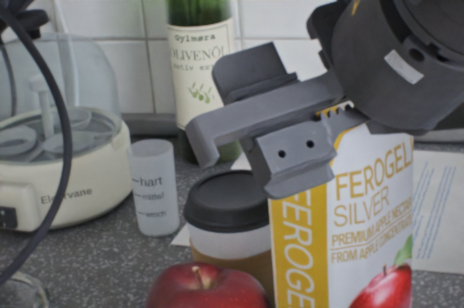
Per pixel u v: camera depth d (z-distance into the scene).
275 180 0.347
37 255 0.757
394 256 0.509
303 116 0.355
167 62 0.947
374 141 0.473
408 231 0.514
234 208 0.576
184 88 0.860
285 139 0.344
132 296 0.689
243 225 0.574
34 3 0.956
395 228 0.503
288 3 0.890
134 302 0.681
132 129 0.970
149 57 0.950
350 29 0.328
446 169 0.841
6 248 0.771
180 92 0.865
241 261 0.585
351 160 0.461
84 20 0.950
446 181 0.819
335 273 0.486
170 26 0.843
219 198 0.594
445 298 0.650
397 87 0.319
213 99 0.859
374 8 0.306
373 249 0.488
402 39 0.300
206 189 0.606
